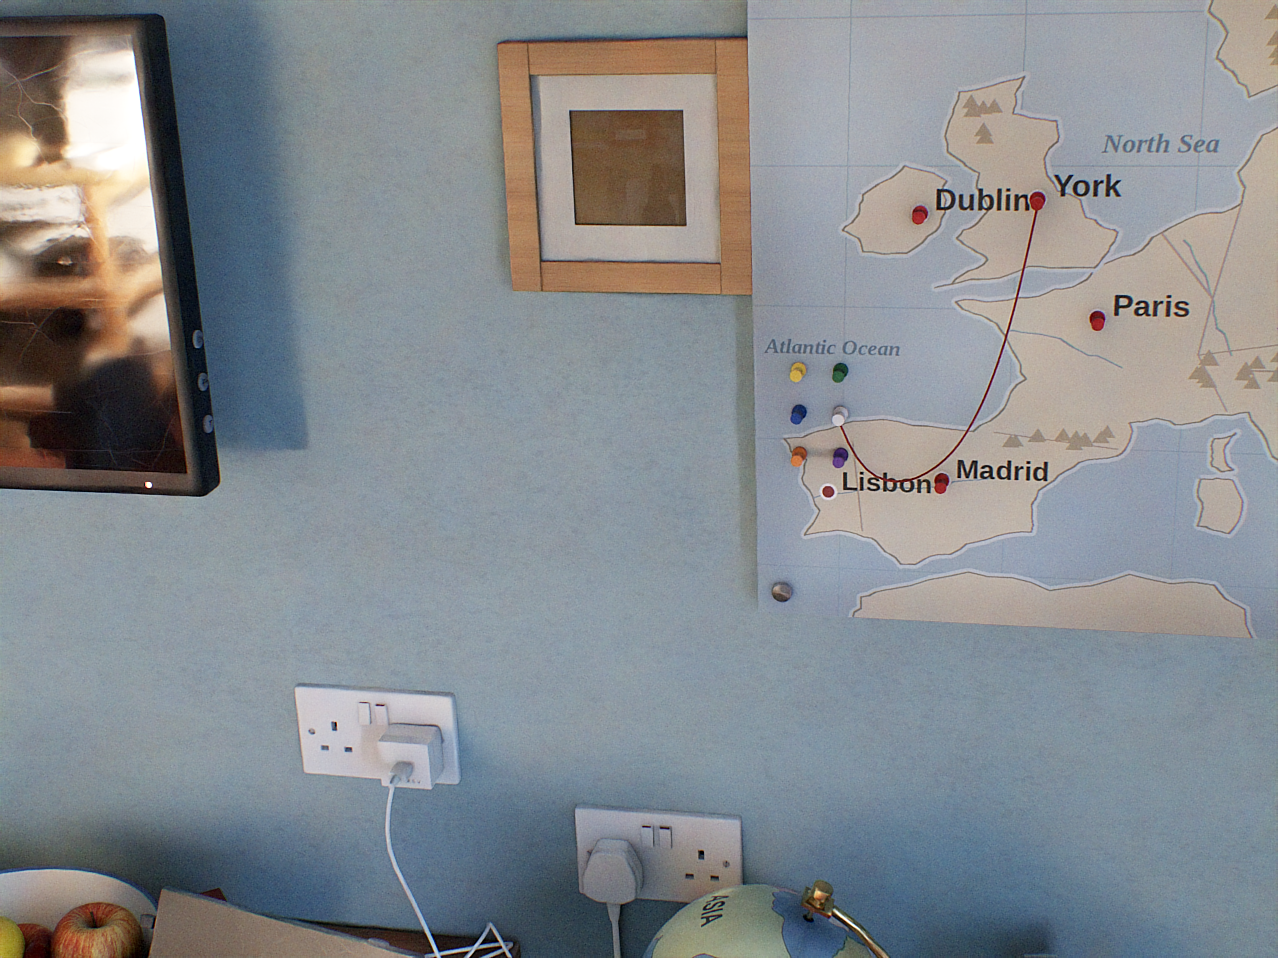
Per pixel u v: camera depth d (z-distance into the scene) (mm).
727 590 1515
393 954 1378
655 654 1549
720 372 1453
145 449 1472
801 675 1526
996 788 1522
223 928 1444
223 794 1694
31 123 1397
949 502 1422
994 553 1428
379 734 1625
